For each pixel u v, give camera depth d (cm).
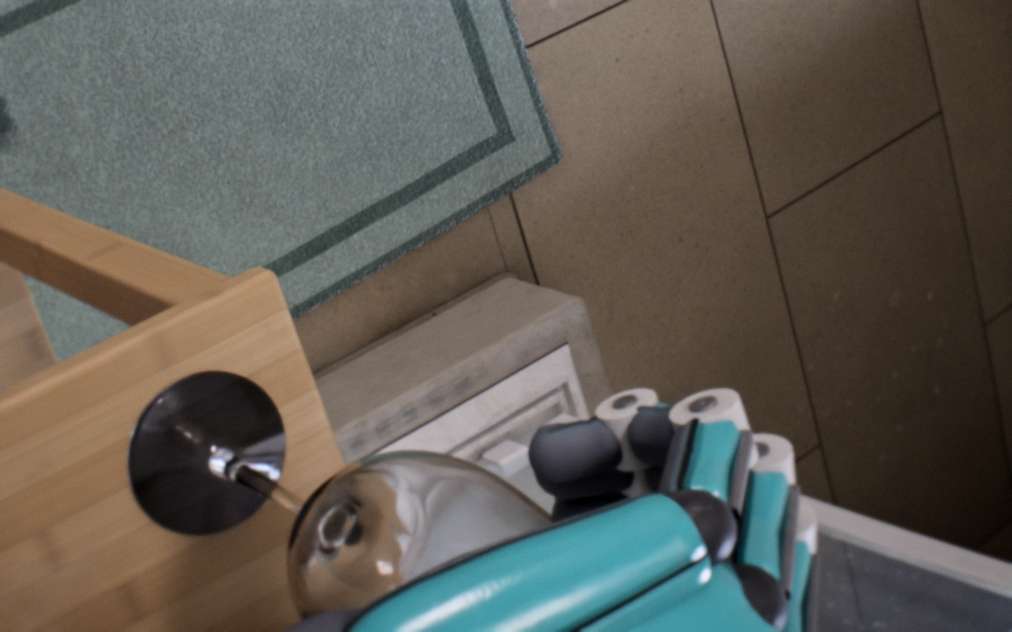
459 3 171.7
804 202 200.2
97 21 151.2
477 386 162.0
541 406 163.5
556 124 179.9
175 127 156.0
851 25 202.6
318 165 164.3
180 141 156.3
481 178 174.2
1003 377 223.5
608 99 183.4
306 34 162.7
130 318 78.3
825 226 202.4
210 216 158.4
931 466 216.7
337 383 163.8
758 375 198.2
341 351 167.6
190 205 157.3
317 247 164.7
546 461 23.2
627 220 185.9
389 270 170.0
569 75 180.4
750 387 197.6
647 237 187.6
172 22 155.2
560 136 180.3
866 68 204.4
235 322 70.7
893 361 210.9
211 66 157.6
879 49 205.5
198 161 157.4
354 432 155.0
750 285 196.4
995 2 216.9
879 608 213.7
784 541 21.7
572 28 180.3
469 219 174.8
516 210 178.0
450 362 161.7
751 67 194.2
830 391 205.0
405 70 168.8
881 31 205.5
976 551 223.8
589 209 183.0
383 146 168.0
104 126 152.2
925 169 211.5
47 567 66.6
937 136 212.3
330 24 164.0
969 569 122.1
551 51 179.0
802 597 22.6
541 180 179.3
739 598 19.8
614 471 24.2
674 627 19.3
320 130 164.2
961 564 123.0
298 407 72.6
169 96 155.5
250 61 159.7
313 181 164.1
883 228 208.0
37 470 66.3
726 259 194.1
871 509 211.0
